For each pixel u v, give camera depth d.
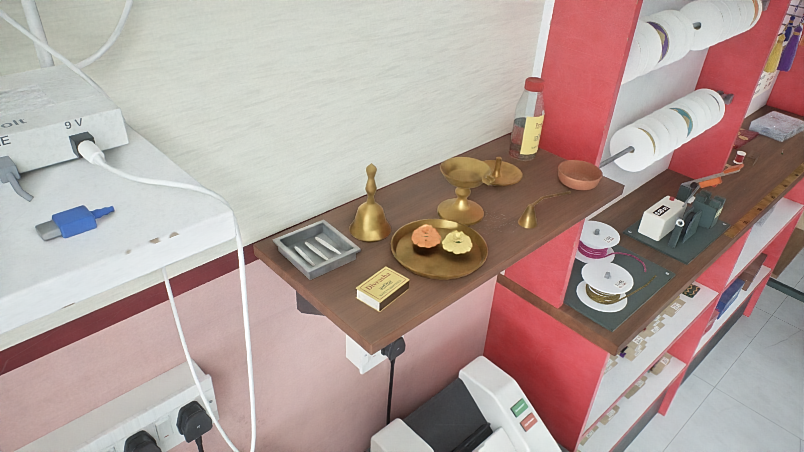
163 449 0.758
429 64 0.859
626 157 1.289
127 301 0.680
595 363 1.197
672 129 1.307
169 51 0.586
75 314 0.642
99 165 0.357
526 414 1.099
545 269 1.205
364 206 0.784
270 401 0.949
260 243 0.773
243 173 0.714
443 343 1.284
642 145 1.251
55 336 0.636
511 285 1.296
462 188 0.827
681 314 1.705
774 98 2.203
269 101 0.695
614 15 0.910
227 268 0.763
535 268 1.224
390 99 0.835
